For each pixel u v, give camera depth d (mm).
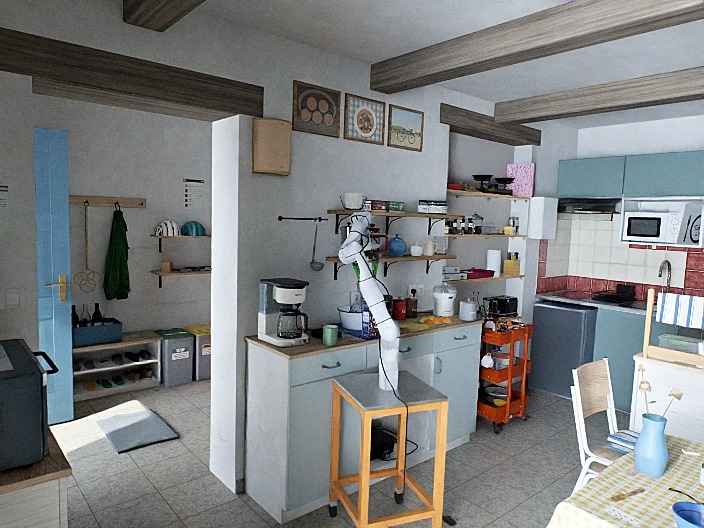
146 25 2203
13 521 1255
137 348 4577
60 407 3583
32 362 1373
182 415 3831
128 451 3228
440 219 3730
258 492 2685
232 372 2749
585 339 4355
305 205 2914
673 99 3110
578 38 2168
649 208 4528
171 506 2640
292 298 2511
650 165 4162
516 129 4259
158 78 2306
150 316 4656
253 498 2730
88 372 4053
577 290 5072
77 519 2503
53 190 3428
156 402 4074
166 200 4652
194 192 4820
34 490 1280
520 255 4605
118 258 4253
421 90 3464
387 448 3009
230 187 2688
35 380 1284
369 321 2765
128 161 4402
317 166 2944
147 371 4577
